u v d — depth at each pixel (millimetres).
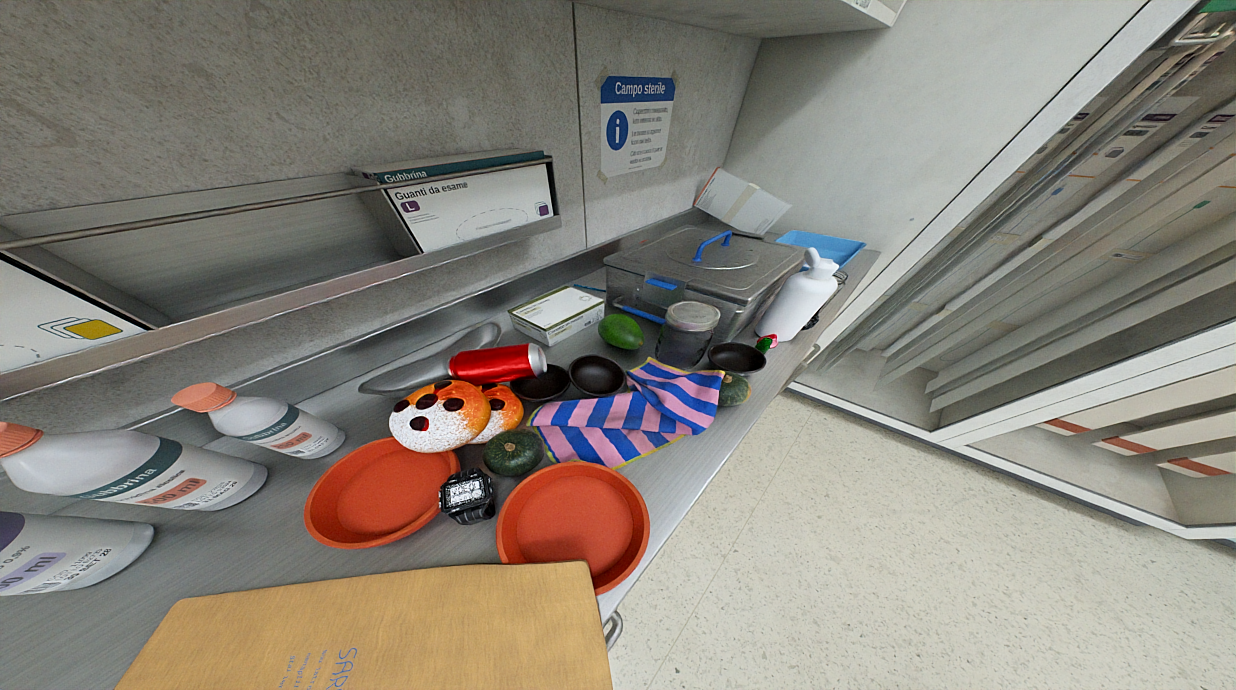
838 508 1105
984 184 668
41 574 249
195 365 354
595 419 402
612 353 529
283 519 326
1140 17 466
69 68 212
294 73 279
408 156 375
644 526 289
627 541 300
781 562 981
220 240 306
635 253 565
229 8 239
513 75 401
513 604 249
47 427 303
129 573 290
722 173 842
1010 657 812
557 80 444
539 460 350
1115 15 476
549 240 622
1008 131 605
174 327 272
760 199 839
